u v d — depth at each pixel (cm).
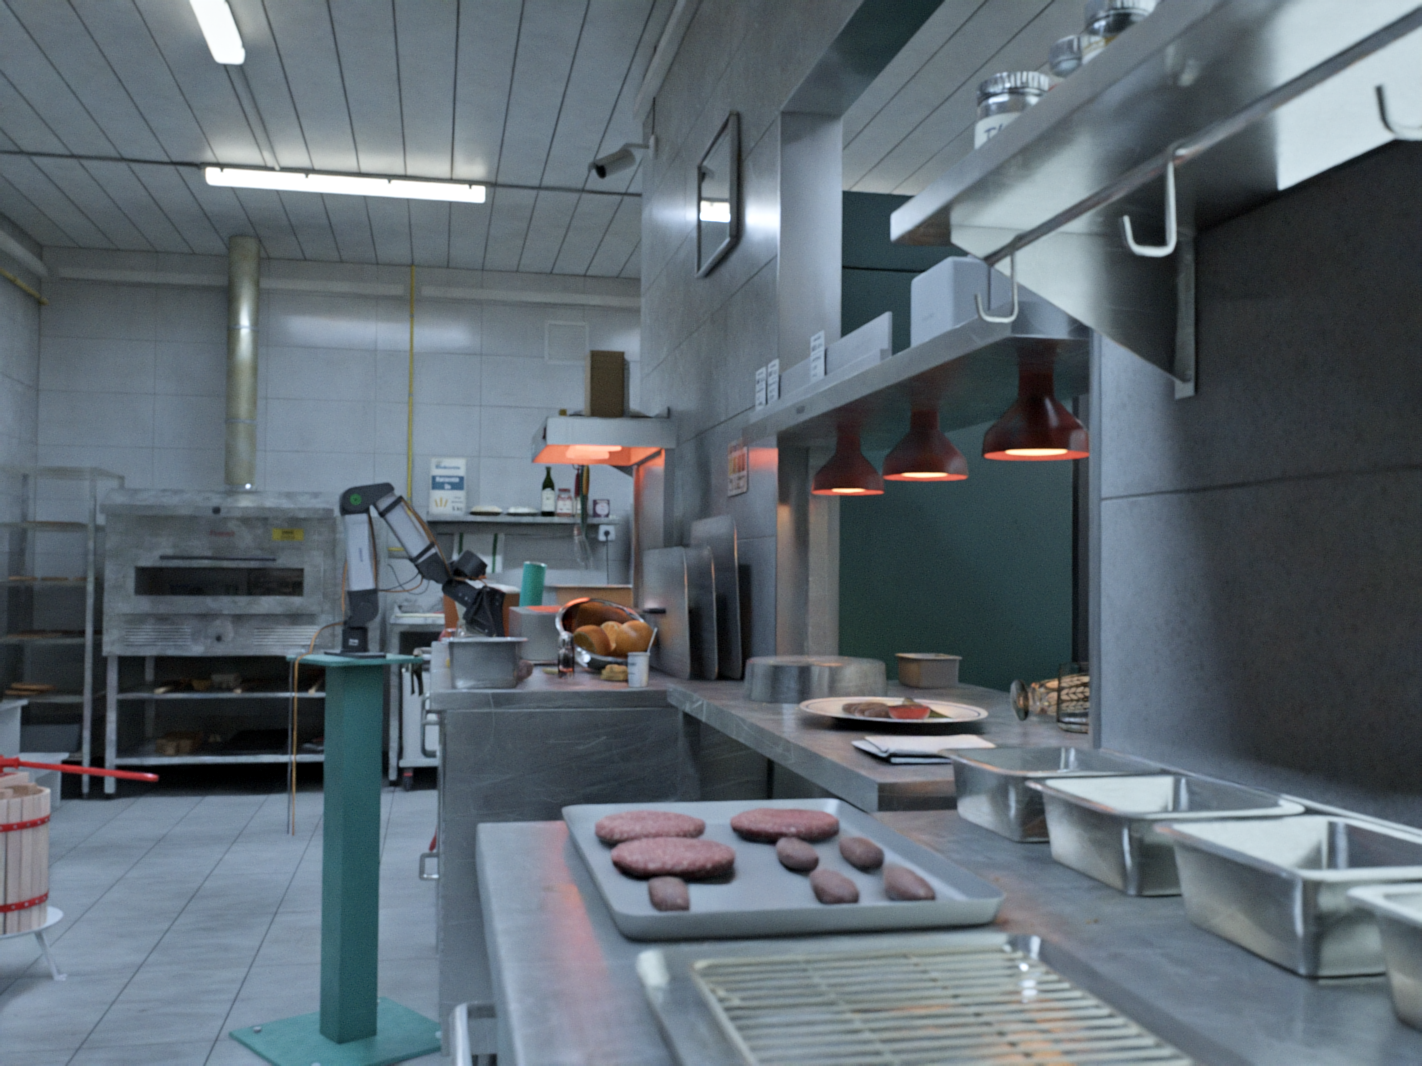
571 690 270.3
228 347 702.0
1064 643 295.6
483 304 777.1
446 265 766.6
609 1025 68.8
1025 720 200.3
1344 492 104.2
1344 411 104.4
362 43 446.0
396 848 534.1
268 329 752.1
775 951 77.0
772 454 282.5
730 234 317.6
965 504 291.7
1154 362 125.4
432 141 546.6
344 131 535.2
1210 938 86.7
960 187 111.8
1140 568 134.2
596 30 433.5
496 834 119.0
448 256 746.5
